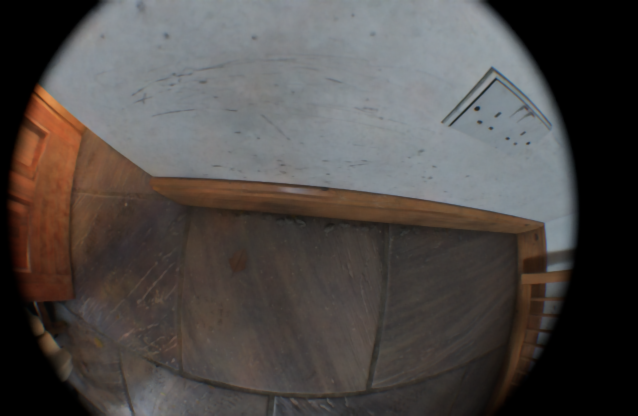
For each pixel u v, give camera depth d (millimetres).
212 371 440
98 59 84
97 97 130
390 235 548
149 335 452
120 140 229
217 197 446
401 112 162
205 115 194
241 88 157
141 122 194
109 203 554
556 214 273
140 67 113
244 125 214
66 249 465
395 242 542
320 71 134
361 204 411
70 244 504
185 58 116
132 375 402
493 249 537
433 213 412
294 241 540
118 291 480
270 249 534
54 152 424
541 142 103
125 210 550
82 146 624
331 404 418
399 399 410
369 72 126
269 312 493
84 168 591
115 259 507
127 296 479
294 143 246
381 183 336
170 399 394
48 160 389
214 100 171
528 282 390
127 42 82
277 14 85
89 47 66
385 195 383
